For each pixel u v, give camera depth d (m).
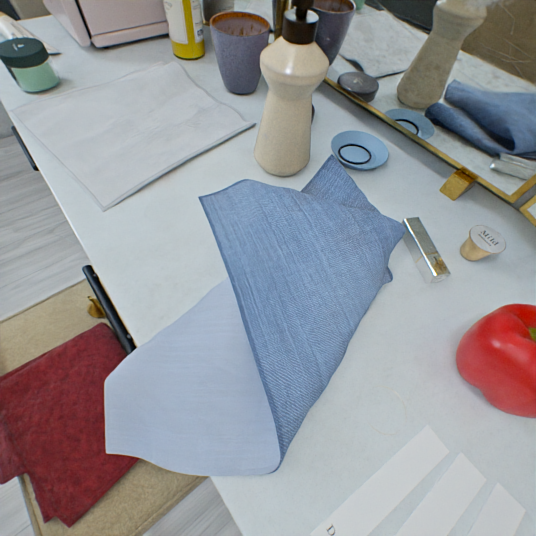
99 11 0.453
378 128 0.434
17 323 0.522
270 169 0.348
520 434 0.228
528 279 0.307
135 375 0.233
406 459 0.213
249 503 0.195
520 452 0.222
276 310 0.249
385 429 0.224
